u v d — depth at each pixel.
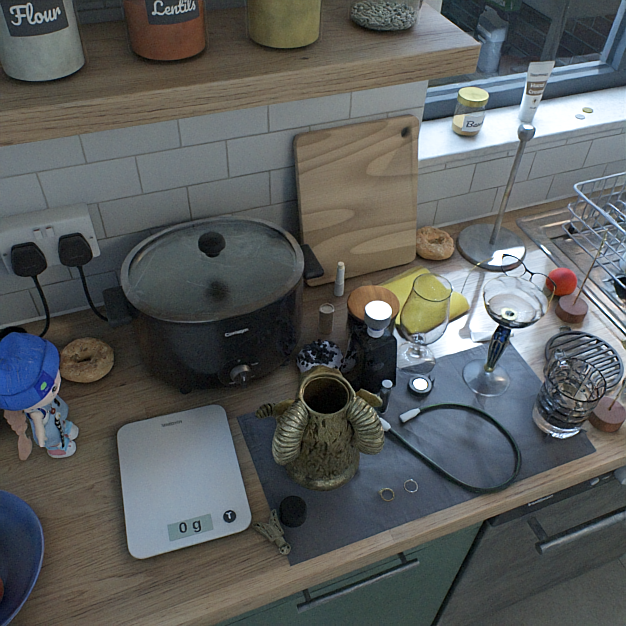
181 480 0.901
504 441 0.984
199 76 0.728
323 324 1.116
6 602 0.782
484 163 1.287
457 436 0.988
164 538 0.840
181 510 0.869
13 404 0.794
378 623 1.273
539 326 1.164
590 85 1.417
